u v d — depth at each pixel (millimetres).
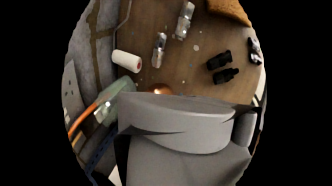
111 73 242
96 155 200
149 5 138
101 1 93
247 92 124
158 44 145
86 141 165
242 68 115
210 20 111
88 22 92
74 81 90
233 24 90
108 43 188
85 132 123
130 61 179
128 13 143
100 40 157
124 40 198
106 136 277
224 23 101
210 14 106
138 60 185
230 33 103
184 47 154
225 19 96
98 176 201
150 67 204
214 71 148
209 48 135
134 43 191
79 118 108
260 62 65
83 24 78
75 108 101
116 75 269
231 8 62
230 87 143
